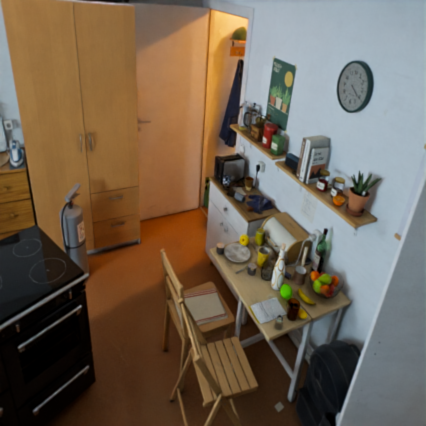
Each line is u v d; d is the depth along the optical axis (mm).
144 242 3854
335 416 2077
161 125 3812
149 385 2522
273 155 2639
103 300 3125
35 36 2598
